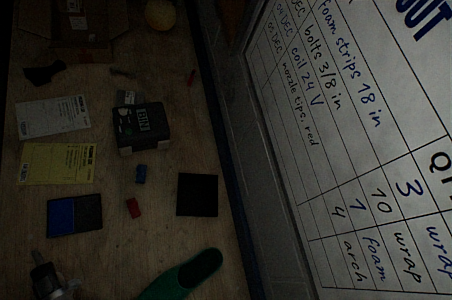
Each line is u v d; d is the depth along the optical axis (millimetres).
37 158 888
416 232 344
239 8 766
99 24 1163
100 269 812
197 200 952
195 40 1222
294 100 567
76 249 816
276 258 735
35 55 1034
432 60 306
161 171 979
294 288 661
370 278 422
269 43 640
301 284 629
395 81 351
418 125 328
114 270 820
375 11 368
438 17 296
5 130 900
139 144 931
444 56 294
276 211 709
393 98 356
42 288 706
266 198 757
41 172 874
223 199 996
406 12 329
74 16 1066
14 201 825
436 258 324
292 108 577
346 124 437
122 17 1010
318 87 492
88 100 1016
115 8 1041
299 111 554
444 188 308
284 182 638
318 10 473
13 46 1026
